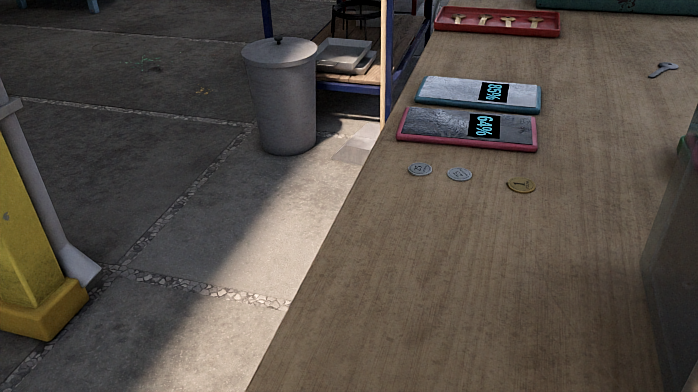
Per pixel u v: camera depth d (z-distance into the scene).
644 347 0.372
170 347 1.512
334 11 2.758
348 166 2.264
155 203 2.083
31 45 3.614
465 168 0.564
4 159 1.338
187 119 2.665
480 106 0.668
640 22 0.927
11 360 1.490
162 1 4.407
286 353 0.376
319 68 2.525
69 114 2.741
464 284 0.426
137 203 2.086
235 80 3.039
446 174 0.555
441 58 0.816
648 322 0.389
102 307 1.644
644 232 0.471
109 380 1.428
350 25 3.078
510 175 0.550
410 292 0.420
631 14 0.963
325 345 0.380
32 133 2.583
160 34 3.728
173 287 1.710
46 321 1.506
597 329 0.385
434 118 0.637
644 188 0.525
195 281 1.727
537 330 0.386
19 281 1.451
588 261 0.443
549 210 0.501
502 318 0.396
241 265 1.781
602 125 0.631
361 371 0.362
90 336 1.552
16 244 1.409
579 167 0.559
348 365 0.366
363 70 2.467
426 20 3.173
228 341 1.524
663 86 0.714
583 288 0.419
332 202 2.057
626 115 0.650
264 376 0.361
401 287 0.425
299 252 1.827
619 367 0.359
